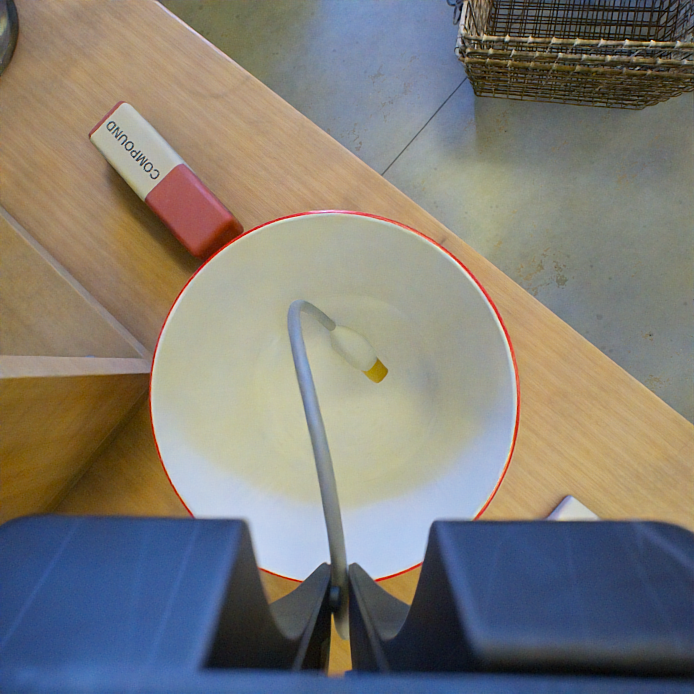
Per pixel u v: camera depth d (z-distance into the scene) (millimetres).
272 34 1241
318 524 204
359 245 197
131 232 281
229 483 205
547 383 238
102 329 266
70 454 241
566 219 1093
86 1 295
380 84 1185
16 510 237
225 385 228
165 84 283
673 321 1044
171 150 256
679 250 1050
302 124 267
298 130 267
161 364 190
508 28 1138
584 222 1087
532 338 240
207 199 248
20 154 297
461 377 208
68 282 272
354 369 246
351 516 209
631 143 1079
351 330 216
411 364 242
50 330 272
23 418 183
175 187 251
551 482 235
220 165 274
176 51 283
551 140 1109
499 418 174
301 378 134
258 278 211
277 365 253
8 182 297
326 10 1220
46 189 292
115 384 226
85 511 275
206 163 275
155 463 270
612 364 233
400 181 1163
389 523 196
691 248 1046
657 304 1051
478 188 1131
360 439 244
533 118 1119
